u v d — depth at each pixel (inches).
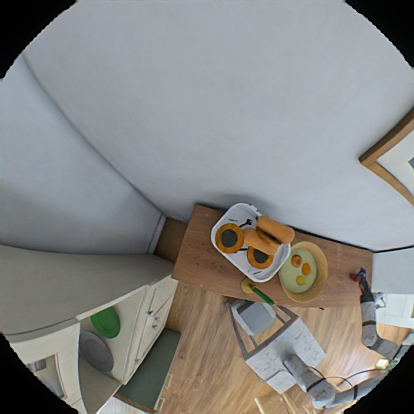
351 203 11.11
